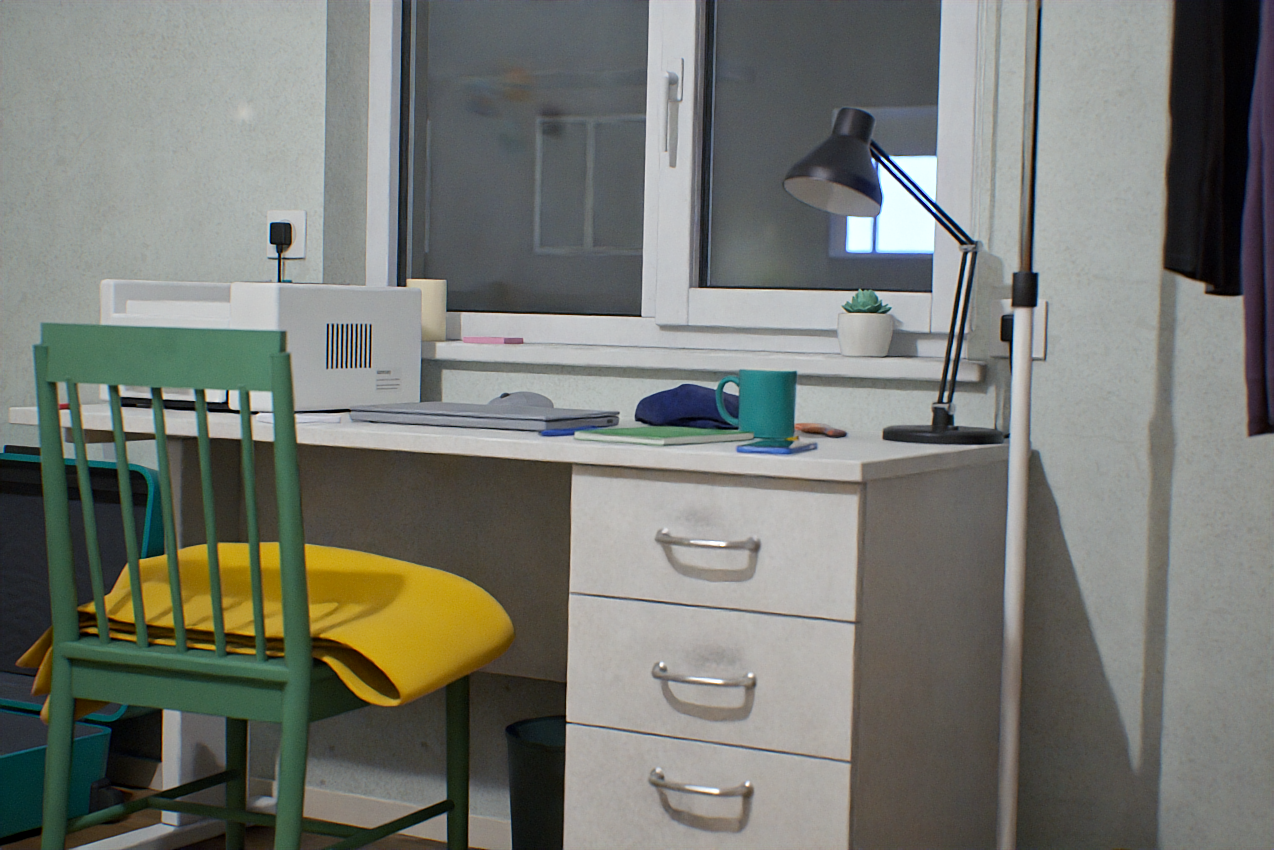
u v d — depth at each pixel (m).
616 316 3.572
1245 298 2.375
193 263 3.840
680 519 2.669
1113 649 3.008
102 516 3.933
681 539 2.620
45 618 3.973
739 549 2.597
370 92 3.776
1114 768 3.014
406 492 3.401
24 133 4.040
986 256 3.082
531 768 3.084
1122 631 3.001
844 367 3.169
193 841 3.506
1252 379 2.380
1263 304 2.373
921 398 3.141
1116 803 3.015
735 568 2.633
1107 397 2.999
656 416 3.122
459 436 2.812
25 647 3.990
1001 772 2.770
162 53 3.859
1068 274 3.021
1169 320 2.951
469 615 2.829
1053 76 3.021
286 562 2.626
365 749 3.685
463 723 3.011
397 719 3.647
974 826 2.942
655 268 3.497
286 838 2.644
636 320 3.519
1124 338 2.984
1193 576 2.947
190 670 2.712
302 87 3.700
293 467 2.609
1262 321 2.373
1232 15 2.543
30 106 4.029
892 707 2.665
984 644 2.940
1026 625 3.072
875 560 2.596
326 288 3.253
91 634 2.870
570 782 2.766
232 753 3.178
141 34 3.882
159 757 3.926
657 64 3.481
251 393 3.182
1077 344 3.018
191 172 3.835
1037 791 3.073
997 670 2.990
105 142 3.937
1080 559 3.028
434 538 3.377
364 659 2.730
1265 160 2.350
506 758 3.537
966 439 2.889
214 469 3.519
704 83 3.454
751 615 2.624
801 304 3.342
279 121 3.729
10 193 4.064
